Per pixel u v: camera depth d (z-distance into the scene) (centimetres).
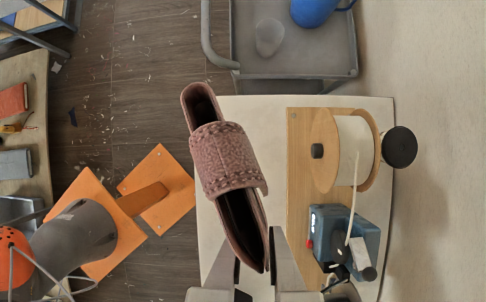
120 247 74.2
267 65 62.9
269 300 54.4
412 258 42.5
